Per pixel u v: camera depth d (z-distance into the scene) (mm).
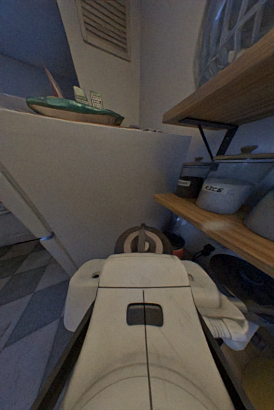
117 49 671
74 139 284
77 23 603
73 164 314
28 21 873
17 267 1270
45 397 53
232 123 297
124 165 371
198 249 555
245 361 308
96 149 314
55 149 282
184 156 441
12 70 1160
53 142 273
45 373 713
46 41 965
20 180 293
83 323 69
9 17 872
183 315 61
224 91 166
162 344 57
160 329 59
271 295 219
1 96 872
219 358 59
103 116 333
